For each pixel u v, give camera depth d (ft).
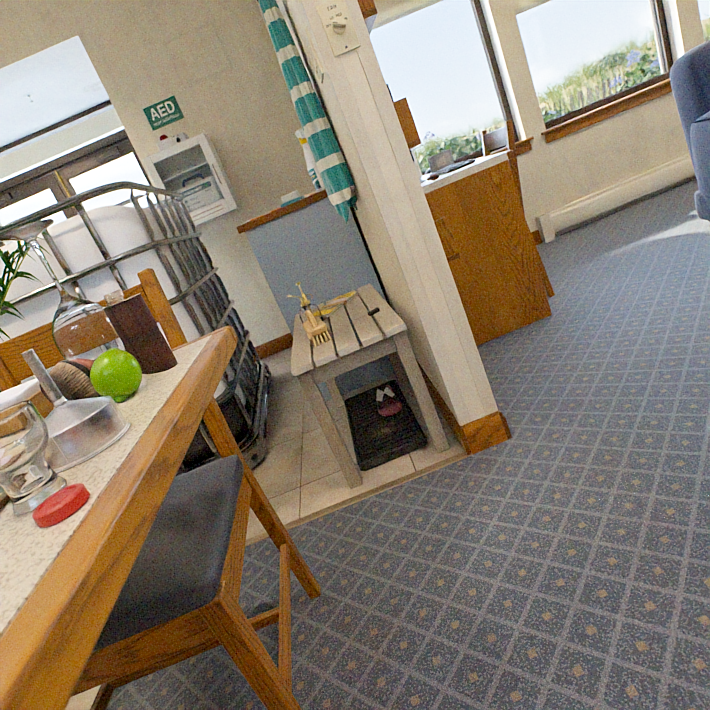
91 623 0.744
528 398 5.401
